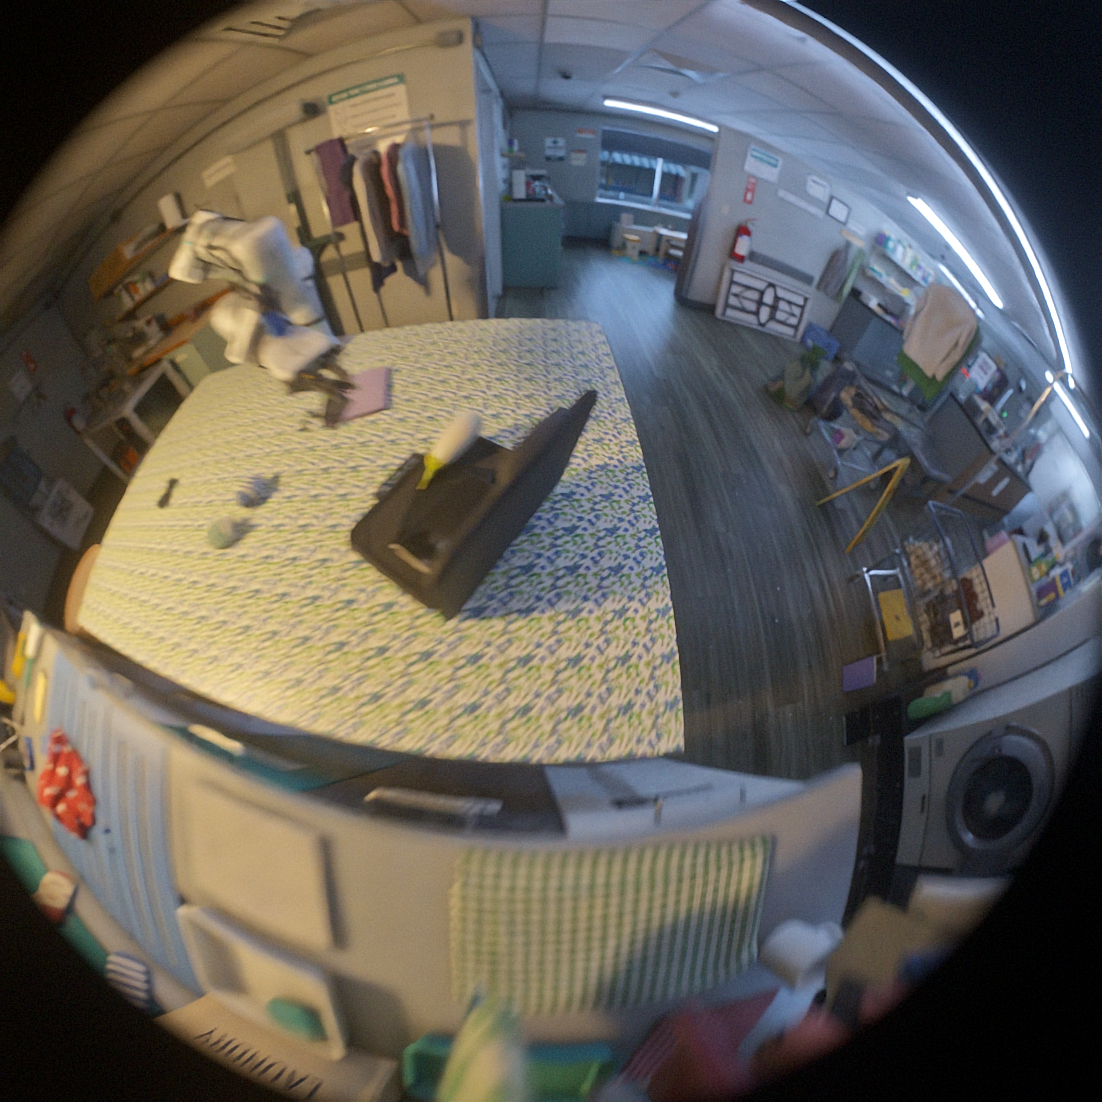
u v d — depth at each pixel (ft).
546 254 8.382
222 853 0.630
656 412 6.074
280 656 1.703
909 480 4.813
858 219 3.781
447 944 0.588
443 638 1.784
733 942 0.458
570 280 9.854
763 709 3.407
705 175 5.231
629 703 1.587
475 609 1.864
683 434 5.780
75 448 4.775
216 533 1.949
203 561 2.028
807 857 0.615
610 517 2.141
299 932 0.498
